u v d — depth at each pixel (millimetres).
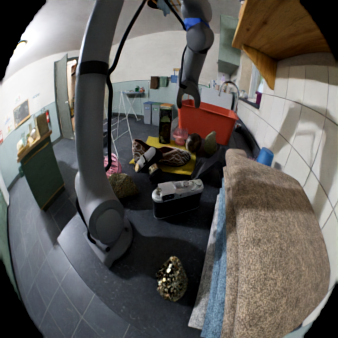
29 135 907
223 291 95
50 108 2057
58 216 1055
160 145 574
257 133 605
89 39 70
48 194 1056
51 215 1014
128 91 3724
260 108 568
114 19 76
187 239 255
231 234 124
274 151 383
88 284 142
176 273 126
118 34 2302
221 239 173
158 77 3347
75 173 1740
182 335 108
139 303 146
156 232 261
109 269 180
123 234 225
